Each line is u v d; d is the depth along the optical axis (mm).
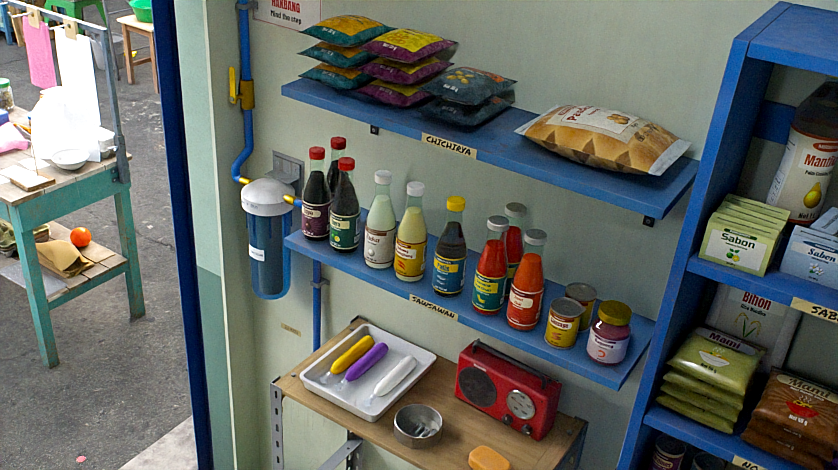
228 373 2260
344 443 2163
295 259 2059
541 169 1293
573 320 1413
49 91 2942
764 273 1126
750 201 1195
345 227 1628
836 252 1095
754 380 1340
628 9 1337
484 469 1556
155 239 3921
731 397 1253
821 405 1237
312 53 1508
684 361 1278
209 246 2071
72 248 3117
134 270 3264
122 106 5314
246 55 1826
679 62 1325
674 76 1339
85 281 3069
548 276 1642
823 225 1144
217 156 1918
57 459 2685
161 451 2747
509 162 1320
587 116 1303
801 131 1160
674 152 1298
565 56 1431
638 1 1323
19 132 3063
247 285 2185
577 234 1564
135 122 5107
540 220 1599
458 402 1750
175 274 3674
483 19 1492
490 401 1692
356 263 1642
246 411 2385
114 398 2953
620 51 1373
